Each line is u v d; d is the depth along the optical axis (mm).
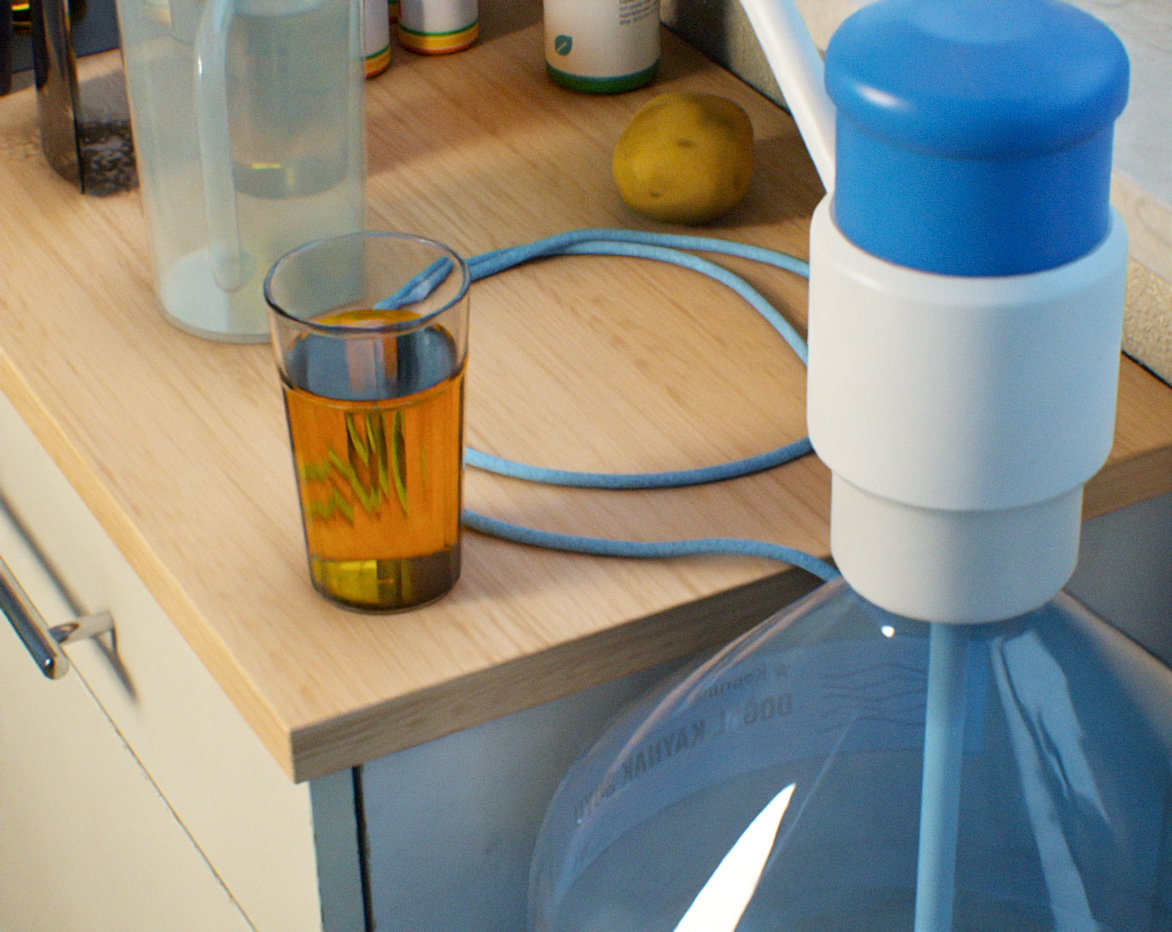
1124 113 1094
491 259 1318
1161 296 1222
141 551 1149
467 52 1511
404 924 1124
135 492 1171
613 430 1203
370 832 1095
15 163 1417
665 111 1332
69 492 1266
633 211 1361
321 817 1083
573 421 1210
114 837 1365
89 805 1393
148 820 1298
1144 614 1245
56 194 1389
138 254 1337
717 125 1330
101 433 1209
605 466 1181
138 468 1186
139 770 1288
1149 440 1190
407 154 1415
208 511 1159
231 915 1217
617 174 1330
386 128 1439
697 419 1209
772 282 1303
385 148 1421
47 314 1293
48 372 1251
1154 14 1169
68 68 1347
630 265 1319
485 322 1278
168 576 1125
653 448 1191
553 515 1152
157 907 1328
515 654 1077
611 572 1119
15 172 1409
